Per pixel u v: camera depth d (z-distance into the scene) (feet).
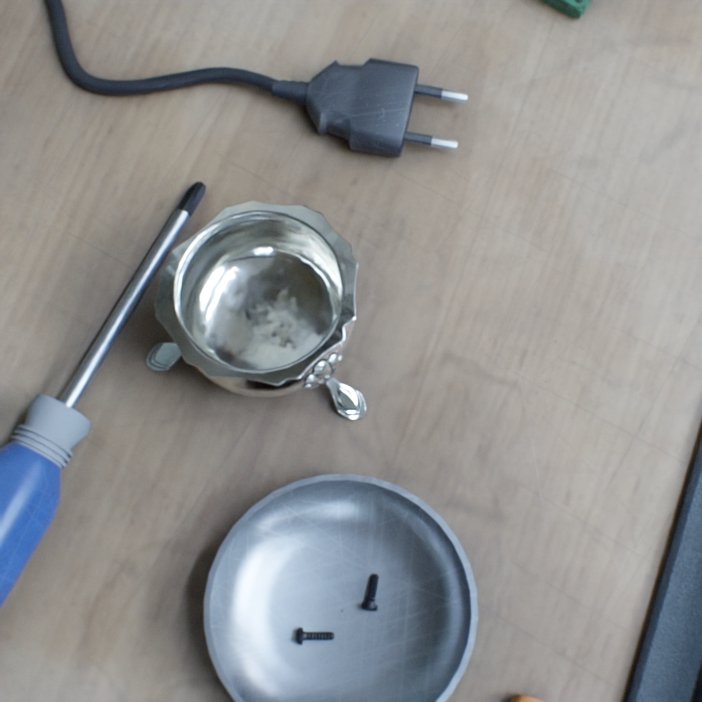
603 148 1.499
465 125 1.511
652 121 1.506
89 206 1.497
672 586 1.345
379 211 1.485
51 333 1.457
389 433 1.416
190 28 1.555
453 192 1.489
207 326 1.416
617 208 1.478
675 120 1.505
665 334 1.437
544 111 1.513
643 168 1.491
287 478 1.406
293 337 1.417
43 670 1.359
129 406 1.432
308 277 1.429
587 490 1.394
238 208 1.336
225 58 1.543
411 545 1.352
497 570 1.374
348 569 1.354
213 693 1.348
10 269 1.479
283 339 1.417
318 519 1.362
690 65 1.523
